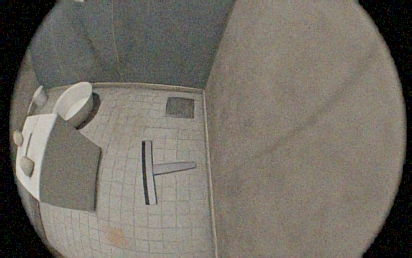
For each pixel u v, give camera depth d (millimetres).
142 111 491
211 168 406
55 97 341
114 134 398
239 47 251
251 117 203
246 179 199
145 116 483
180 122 516
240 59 247
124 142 397
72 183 169
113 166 338
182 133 490
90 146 283
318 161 81
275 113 147
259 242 127
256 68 189
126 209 282
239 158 232
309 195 82
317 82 83
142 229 264
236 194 224
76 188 180
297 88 109
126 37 321
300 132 106
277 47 132
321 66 74
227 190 267
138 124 454
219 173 329
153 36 350
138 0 204
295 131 112
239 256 158
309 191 83
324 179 71
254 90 196
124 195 303
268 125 160
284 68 126
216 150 372
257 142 182
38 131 87
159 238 264
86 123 372
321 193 70
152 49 399
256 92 190
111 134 393
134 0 199
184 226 308
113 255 167
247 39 212
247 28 208
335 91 63
